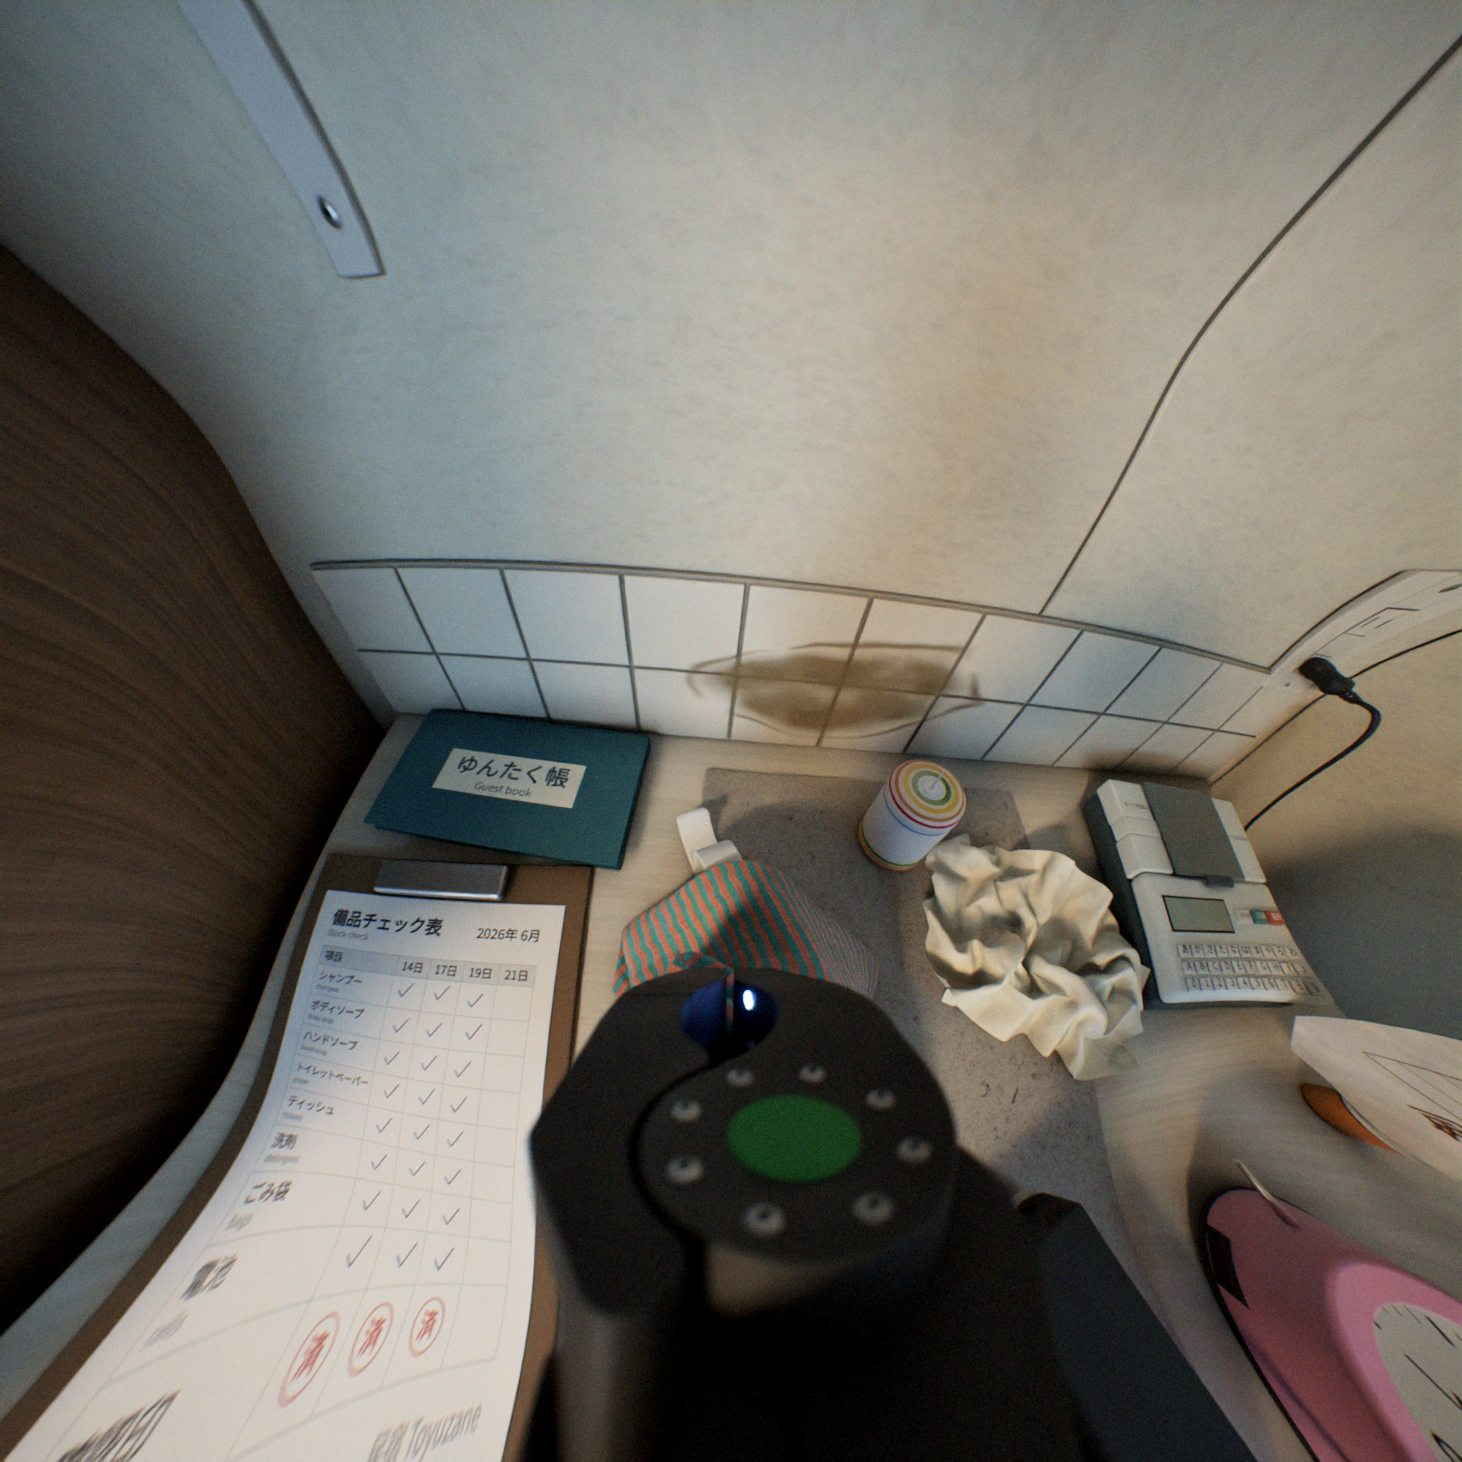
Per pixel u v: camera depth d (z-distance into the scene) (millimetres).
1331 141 121
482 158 122
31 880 154
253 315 155
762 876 263
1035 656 313
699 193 134
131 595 173
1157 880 293
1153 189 122
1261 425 172
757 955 227
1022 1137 224
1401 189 128
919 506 244
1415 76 117
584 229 144
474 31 108
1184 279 137
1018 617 291
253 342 163
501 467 234
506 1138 210
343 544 268
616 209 138
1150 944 273
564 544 273
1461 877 252
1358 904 286
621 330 181
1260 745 387
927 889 332
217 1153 177
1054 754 404
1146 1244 185
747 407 209
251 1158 176
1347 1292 158
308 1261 158
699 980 120
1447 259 139
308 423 199
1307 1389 158
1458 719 256
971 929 302
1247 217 127
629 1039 79
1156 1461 127
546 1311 158
